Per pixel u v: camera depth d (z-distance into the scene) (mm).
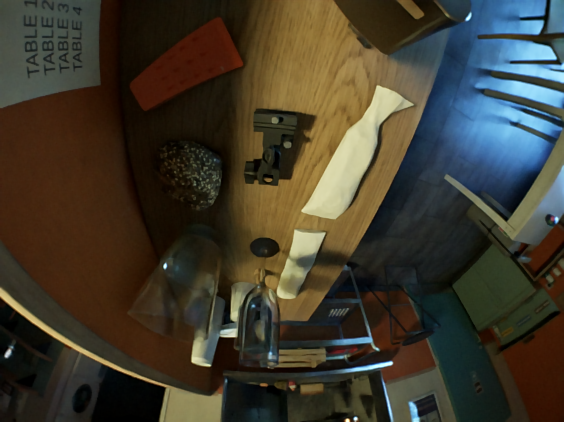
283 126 212
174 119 223
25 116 71
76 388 762
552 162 422
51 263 125
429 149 1114
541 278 1151
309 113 229
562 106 614
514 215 665
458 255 1930
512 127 904
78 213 165
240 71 193
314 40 171
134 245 305
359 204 321
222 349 1352
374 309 1907
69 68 97
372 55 178
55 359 748
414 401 1094
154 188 287
